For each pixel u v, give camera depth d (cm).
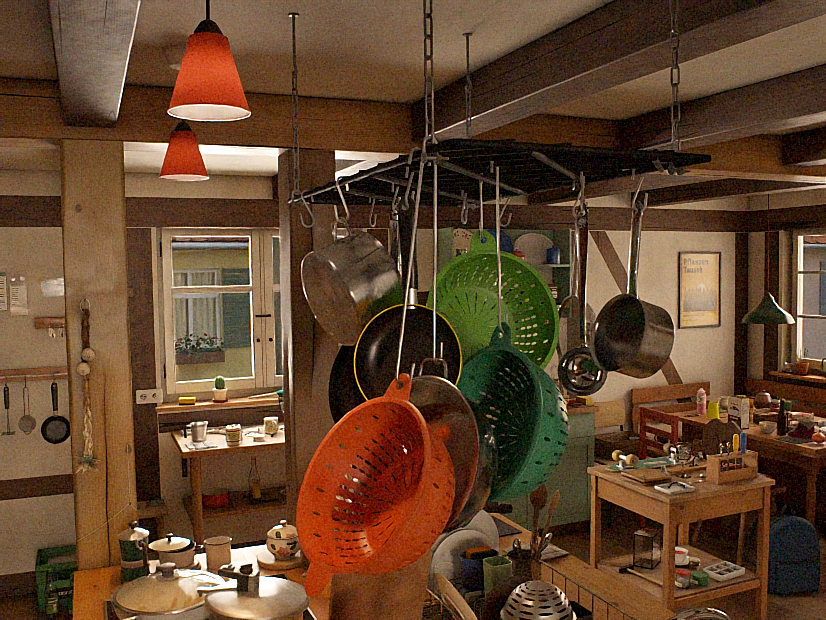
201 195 463.5
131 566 225.3
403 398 112.0
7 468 428.3
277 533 241.2
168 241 466.4
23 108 226.9
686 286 611.8
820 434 453.4
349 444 121.6
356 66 223.8
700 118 270.0
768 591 420.9
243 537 483.1
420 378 121.6
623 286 588.3
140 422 455.6
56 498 439.1
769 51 210.3
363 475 122.9
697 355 620.7
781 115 237.8
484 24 186.5
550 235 558.6
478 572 193.5
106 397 239.7
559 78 189.8
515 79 209.0
